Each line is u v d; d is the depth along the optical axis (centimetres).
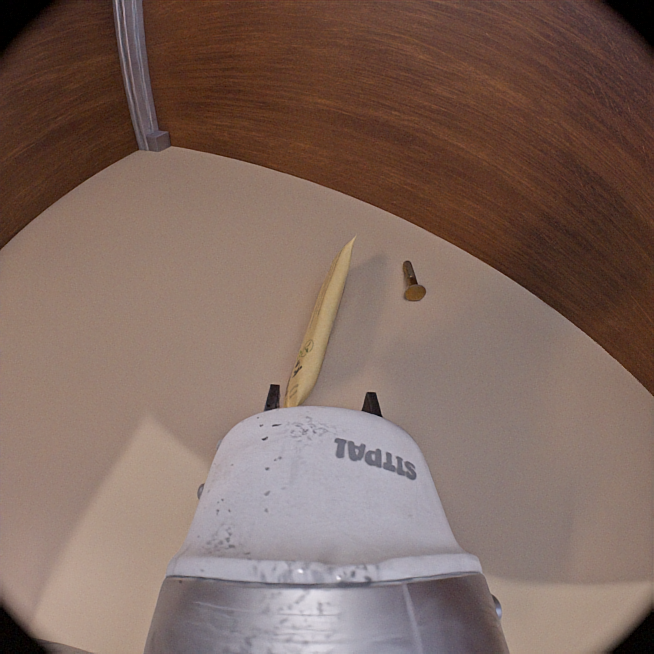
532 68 12.7
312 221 31.4
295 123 29.9
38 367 15.8
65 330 18.4
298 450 6.0
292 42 20.1
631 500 16.4
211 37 20.9
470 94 18.4
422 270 29.9
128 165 35.7
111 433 15.2
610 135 12.5
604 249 21.3
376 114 25.0
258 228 29.2
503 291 31.2
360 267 28.3
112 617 7.5
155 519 13.0
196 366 19.6
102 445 14.6
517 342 26.7
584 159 16.3
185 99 31.0
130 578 9.9
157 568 11.0
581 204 19.9
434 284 29.0
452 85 18.5
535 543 14.7
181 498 14.3
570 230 22.9
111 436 15.1
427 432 19.8
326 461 5.7
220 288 23.9
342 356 22.3
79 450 13.7
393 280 28.1
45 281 20.5
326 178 35.5
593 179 17.0
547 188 21.4
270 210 31.5
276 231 29.4
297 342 22.3
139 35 19.8
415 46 16.6
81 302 20.3
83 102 22.3
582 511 16.2
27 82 11.1
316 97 25.8
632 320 23.8
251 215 30.4
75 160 28.0
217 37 20.8
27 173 20.4
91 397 16.2
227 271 25.1
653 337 22.4
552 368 25.7
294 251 28.0
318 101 26.1
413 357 23.3
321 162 33.6
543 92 14.0
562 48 9.3
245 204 31.6
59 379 16.0
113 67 22.2
